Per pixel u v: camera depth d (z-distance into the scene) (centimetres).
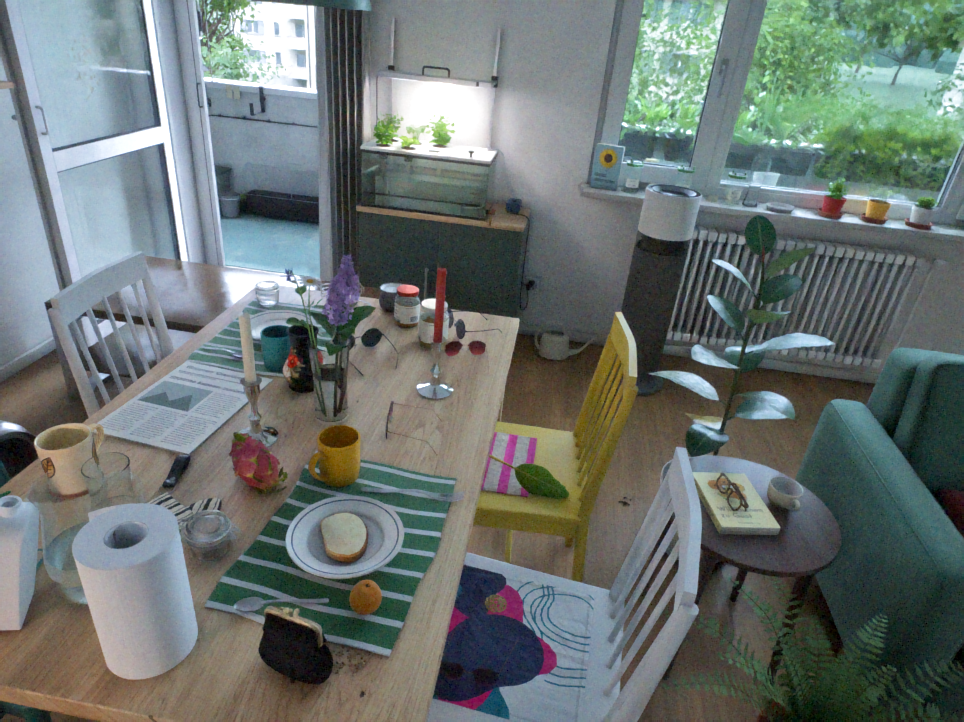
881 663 156.1
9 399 268.8
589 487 161.7
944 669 140.2
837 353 333.0
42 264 294.1
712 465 183.7
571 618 137.9
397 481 126.9
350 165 316.9
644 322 301.7
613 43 295.2
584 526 166.9
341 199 331.5
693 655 186.4
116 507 86.3
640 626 193.9
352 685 88.5
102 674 86.8
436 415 149.0
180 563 84.7
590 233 333.8
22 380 282.1
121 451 128.2
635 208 324.5
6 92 262.7
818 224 300.0
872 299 316.5
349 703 86.2
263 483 119.5
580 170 319.8
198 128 369.5
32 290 290.6
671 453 274.7
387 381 160.6
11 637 90.5
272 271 416.3
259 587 101.5
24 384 279.5
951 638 144.9
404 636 96.0
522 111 310.9
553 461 186.6
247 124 504.3
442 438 141.2
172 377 152.8
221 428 137.6
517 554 215.6
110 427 133.8
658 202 277.3
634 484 253.9
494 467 181.2
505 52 300.0
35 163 263.7
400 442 138.6
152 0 320.0
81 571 78.1
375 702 86.6
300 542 108.4
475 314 200.7
